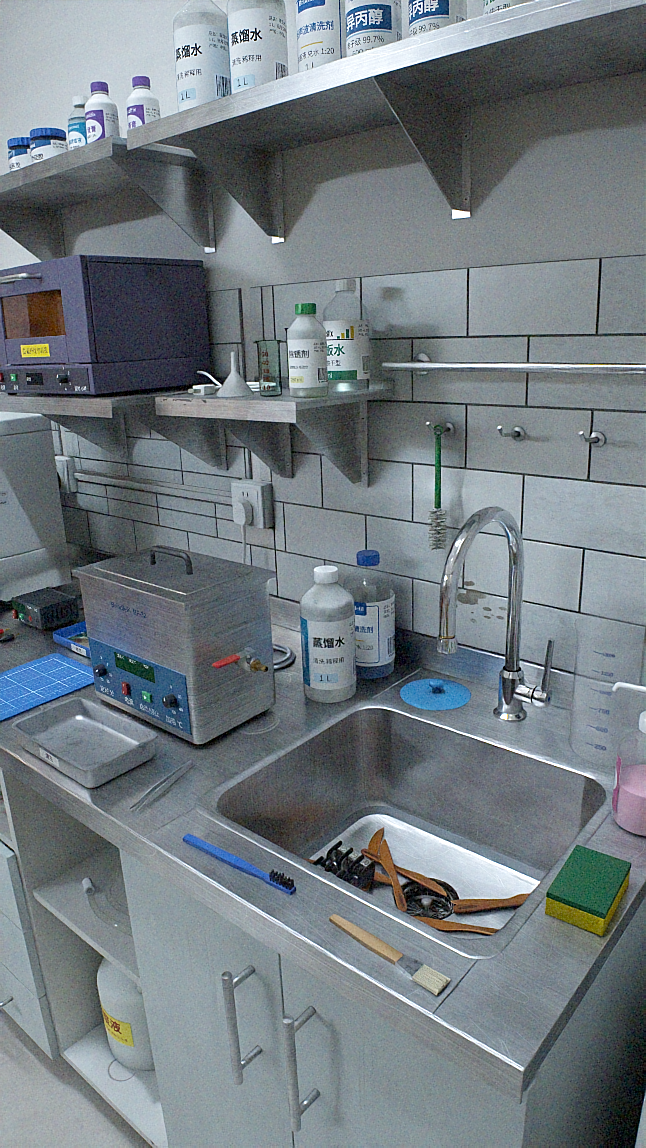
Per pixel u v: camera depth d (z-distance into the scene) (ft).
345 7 3.087
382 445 4.227
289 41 3.969
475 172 3.507
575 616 3.729
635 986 2.866
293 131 3.768
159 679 3.657
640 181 3.060
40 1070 4.961
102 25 4.854
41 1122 4.599
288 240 4.320
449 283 3.713
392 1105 2.465
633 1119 3.500
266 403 3.633
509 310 3.550
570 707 3.848
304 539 4.799
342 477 4.472
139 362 4.432
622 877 2.520
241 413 3.754
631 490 3.394
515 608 3.631
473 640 4.160
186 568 3.738
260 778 3.456
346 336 3.817
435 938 2.418
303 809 3.737
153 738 3.502
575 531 3.618
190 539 5.550
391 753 4.016
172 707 3.645
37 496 5.701
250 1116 3.143
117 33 4.783
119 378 4.347
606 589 3.590
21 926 4.376
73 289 4.129
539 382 3.547
